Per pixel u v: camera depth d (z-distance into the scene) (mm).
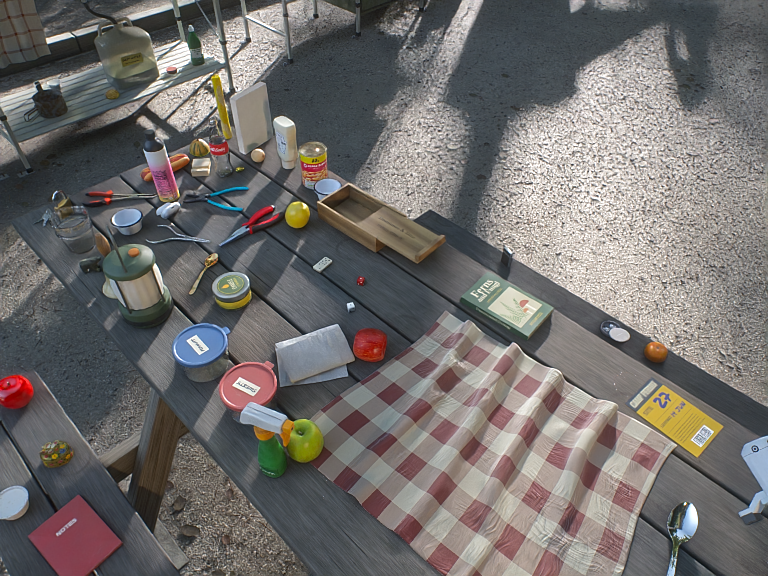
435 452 1076
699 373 1589
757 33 4275
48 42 3813
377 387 1176
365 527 980
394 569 933
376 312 1323
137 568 1225
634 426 1118
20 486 1310
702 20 4444
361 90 3635
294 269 1418
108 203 1586
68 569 1215
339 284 1385
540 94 3614
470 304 1326
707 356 2183
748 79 3765
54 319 2288
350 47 4077
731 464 1066
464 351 1240
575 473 1028
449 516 992
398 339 1266
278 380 1188
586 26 4359
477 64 3903
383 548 956
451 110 3468
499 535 969
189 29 3327
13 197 2836
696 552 957
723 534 978
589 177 2992
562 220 2745
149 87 3270
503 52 4036
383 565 937
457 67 3869
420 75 3785
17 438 1436
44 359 2151
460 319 1308
